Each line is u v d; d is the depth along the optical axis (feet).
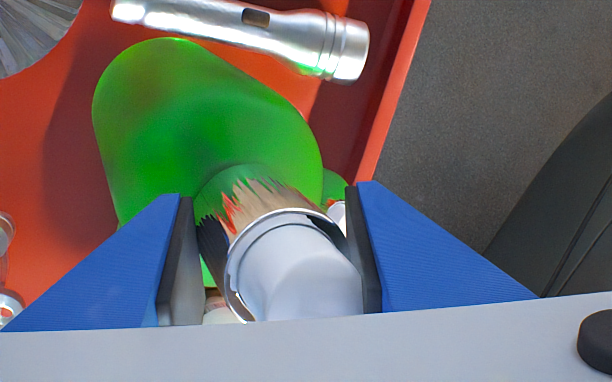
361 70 1.515
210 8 1.436
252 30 1.460
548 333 0.166
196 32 1.453
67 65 1.470
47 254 1.512
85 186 1.516
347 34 1.487
